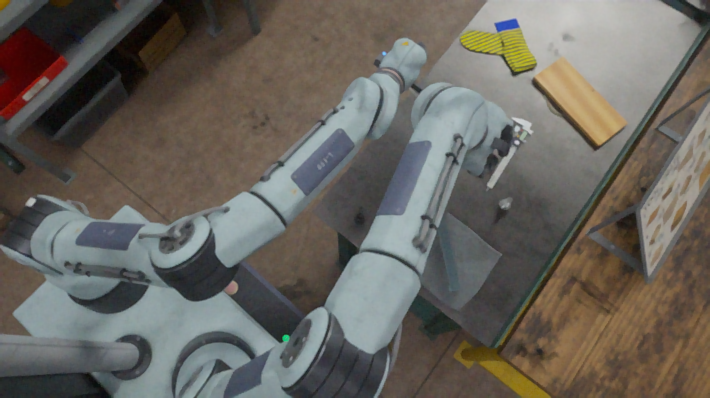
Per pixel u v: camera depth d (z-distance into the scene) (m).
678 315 1.313
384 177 1.439
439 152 0.637
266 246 2.190
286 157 0.763
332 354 0.525
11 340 0.661
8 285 2.131
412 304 1.961
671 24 1.598
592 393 1.255
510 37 1.564
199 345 1.022
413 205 0.598
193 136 2.339
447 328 1.723
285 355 0.568
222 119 2.366
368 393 0.534
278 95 2.405
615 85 1.533
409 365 2.050
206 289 0.722
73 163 2.295
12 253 0.899
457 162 0.638
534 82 1.533
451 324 1.619
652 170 1.431
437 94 0.685
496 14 1.604
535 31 1.587
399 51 0.904
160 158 2.306
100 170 2.286
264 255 2.178
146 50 2.305
